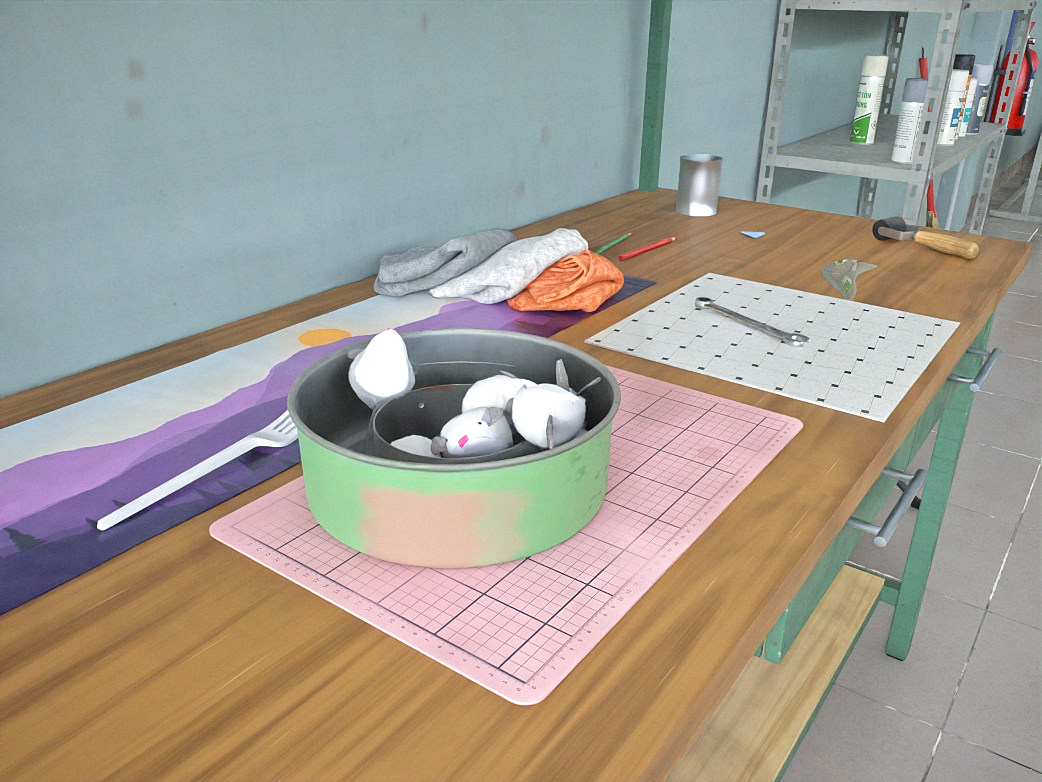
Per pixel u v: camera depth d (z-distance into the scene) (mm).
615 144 1708
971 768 1526
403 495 576
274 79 1031
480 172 1390
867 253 1367
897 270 1285
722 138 2111
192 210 987
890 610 1914
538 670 516
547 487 595
